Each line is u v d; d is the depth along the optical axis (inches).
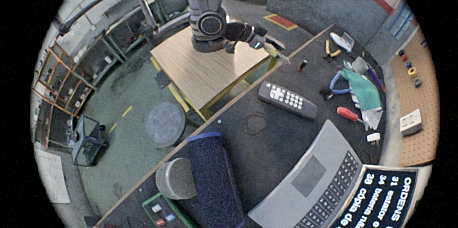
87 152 31.83
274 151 10.36
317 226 6.46
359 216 4.01
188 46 22.00
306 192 8.16
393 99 10.24
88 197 24.79
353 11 31.59
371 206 3.61
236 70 19.24
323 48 16.25
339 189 7.76
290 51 63.08
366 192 5.37
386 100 12.84
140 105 50.28
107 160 38.57
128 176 37.20
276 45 11.09
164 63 20.41
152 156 41.66
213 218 5.88
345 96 12.60
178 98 51.24
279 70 13.71
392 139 7.68
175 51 21.60
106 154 39.72
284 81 13.11
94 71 52.64
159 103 24.37
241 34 8.60
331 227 5.62
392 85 11.36
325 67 14.38
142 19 61.37
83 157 35.88
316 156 9.36
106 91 55.14
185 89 18.00
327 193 7.81
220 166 7.46
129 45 61.07
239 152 10.38
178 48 21.93
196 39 19.46
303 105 11.03
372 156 9.17
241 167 9.90
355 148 9.93
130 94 52.98
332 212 6.90
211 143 7.90
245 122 11.37
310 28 70.89
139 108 49.68
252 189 9.15
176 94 52.02
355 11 30.28
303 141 10.62
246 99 12.24
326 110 11.81
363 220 3.24
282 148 10.44
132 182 36.39
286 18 80.32
